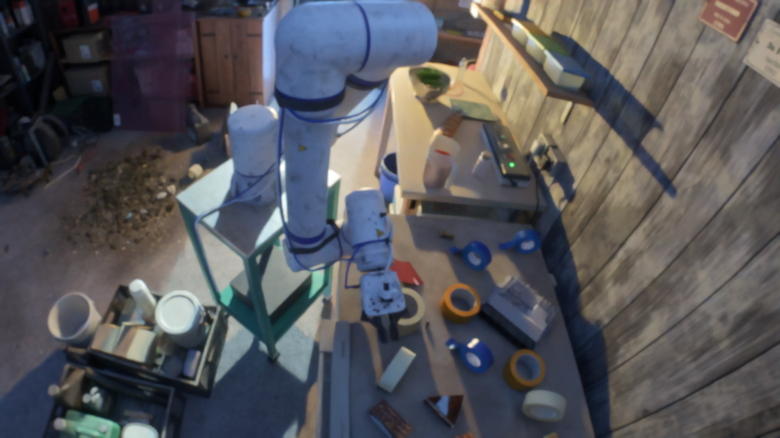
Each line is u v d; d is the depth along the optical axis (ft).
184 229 6.983
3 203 6.249
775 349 1.493
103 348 4.241
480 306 3.596
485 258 3.716
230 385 5.110
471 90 6.650
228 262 6.675
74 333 4.853
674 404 2.215
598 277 3.525
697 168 2.320
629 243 3.105
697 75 2.265
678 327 2.358
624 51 3.165
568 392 3.047
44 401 3.968
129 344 4.386
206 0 9.234
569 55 4.218
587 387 3.419
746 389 1.630
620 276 3.182
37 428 3.655
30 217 6.214
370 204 3.006
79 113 8.458
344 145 9.700
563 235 4.286
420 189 4.472
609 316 3.257
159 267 6.258
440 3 9.859
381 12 1.898
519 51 4.397
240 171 3.665
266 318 4.501
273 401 5.091
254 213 3.843
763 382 1.521
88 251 6.068
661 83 2.692
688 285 2.327
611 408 2.932
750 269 1.777
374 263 2.901
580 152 4.015
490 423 2.783
